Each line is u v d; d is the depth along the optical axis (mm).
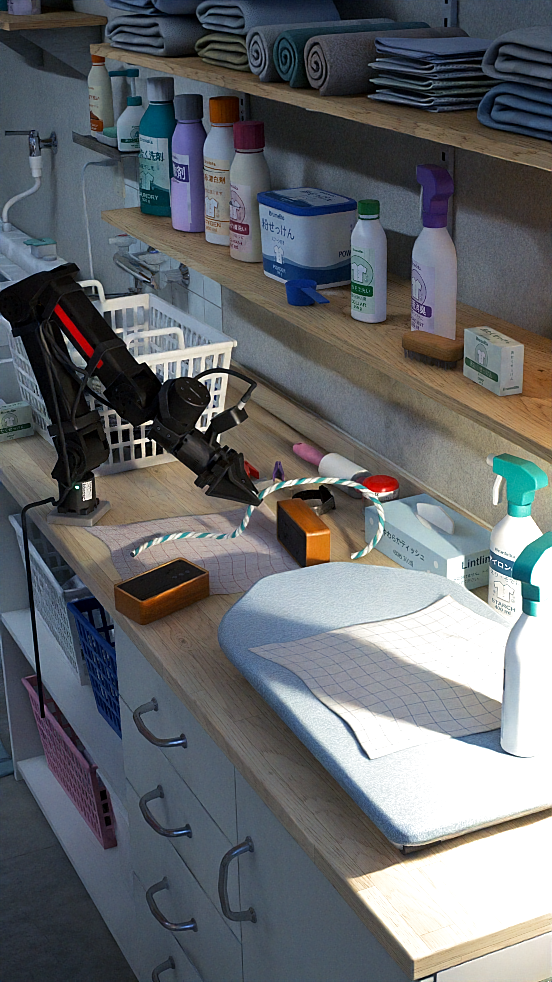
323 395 2725
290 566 2258
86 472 2427
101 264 3798
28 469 2671
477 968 1470
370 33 1979
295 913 1727
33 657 2906
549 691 1577
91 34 3464
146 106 3290
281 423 2868
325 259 2264
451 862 1564
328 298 2230
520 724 1578
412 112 1815
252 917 1860
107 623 2756
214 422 2236
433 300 1957
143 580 2132
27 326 2333
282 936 1783
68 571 3125
